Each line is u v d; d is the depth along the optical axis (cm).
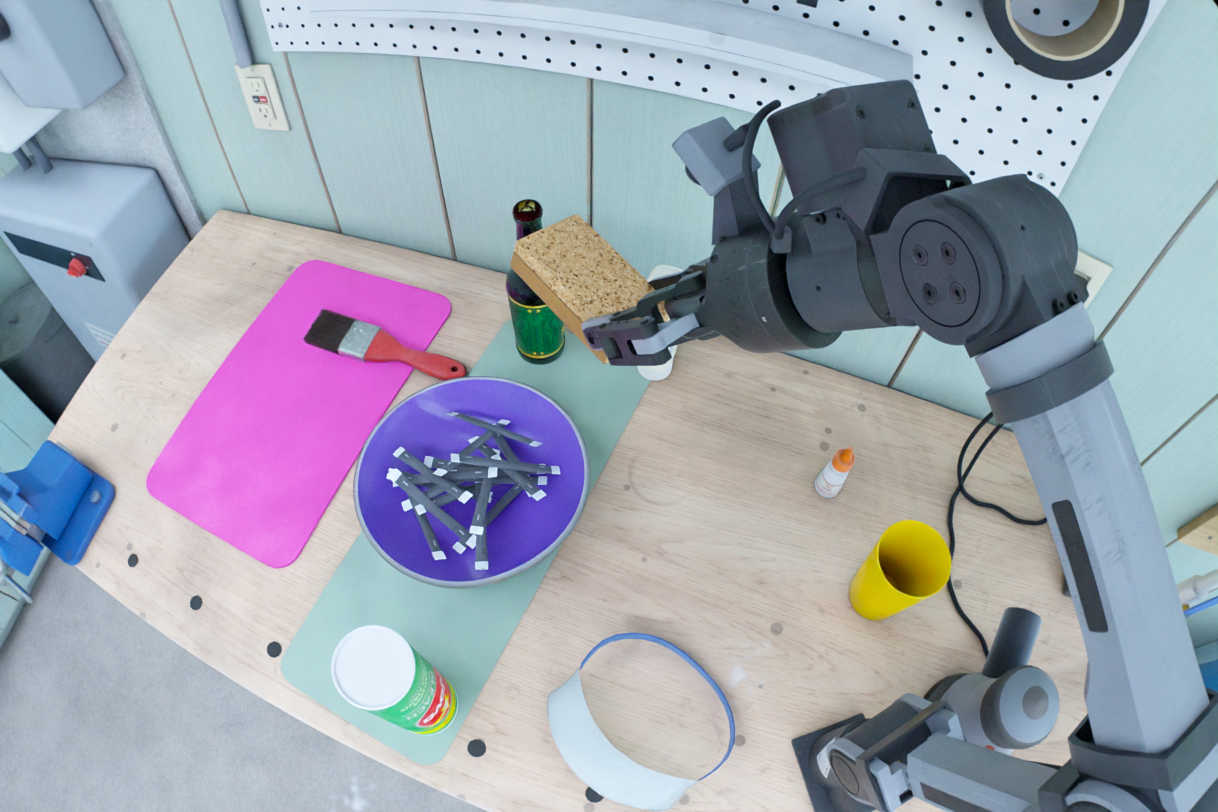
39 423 140.9
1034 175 49.2
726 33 45.1
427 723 56.0
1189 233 46.3
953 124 49.3
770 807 57.7
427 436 74.1
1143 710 20.1
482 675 64.5
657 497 75.0
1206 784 19.5
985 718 50.7
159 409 80.7
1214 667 88.7
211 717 140.7
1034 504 74.0
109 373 84.1
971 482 75.8
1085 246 54.1
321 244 96.0
